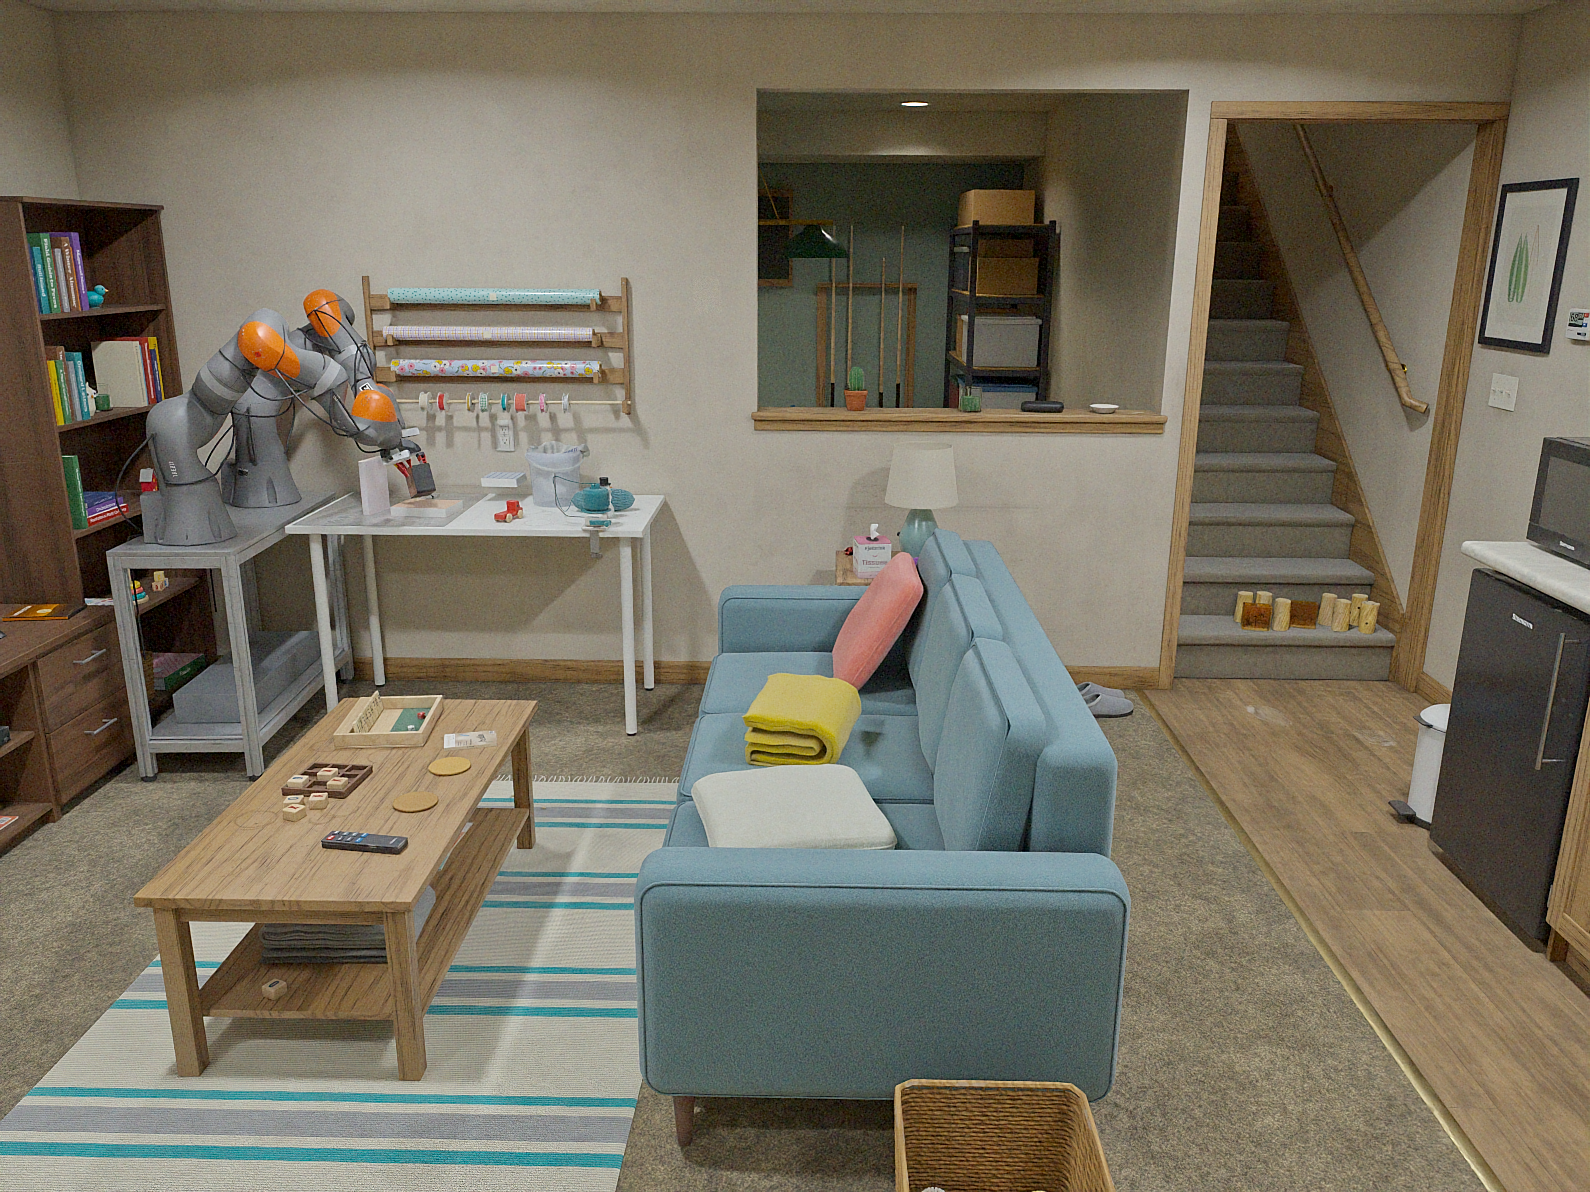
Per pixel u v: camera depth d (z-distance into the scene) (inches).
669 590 186.54
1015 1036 86.50
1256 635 191.48
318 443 181.49
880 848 97.71
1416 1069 101.14
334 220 172.68
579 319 175.70
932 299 319.62
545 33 165.39
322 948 106.17
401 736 121.69
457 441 180.95
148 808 146.98
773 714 116.04
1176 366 175.65
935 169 310.80
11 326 145.72
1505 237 165.06
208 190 171.94
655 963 85.69
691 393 178.26
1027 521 182.39
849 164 310.92
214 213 172.77
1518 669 120.48
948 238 315.34
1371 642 191.09
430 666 190.27
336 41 166.23
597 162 169.78
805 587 156.28
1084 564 184.01
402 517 165.66
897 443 170.26
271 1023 106.14
